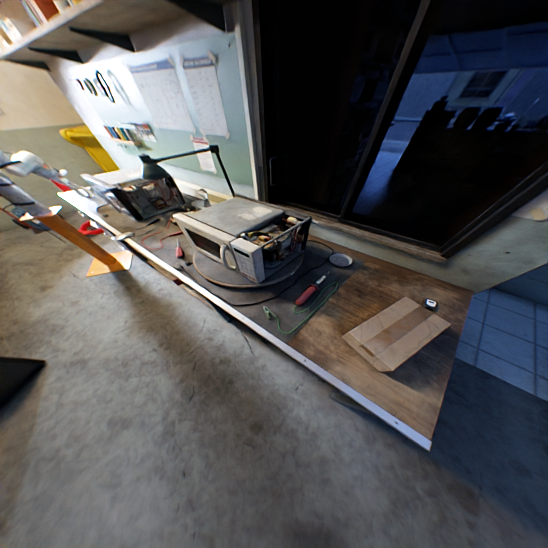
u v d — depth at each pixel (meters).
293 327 0.685
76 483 0.949
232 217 0.759
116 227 1.226
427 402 0.517
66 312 1.702
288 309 0.741
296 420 1.114
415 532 0.826
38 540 0.829
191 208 1.370
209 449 1.030
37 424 1.123
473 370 1.292
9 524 0.862
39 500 0.912
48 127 2.467
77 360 1.391
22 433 1.095
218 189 1.344
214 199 1.382
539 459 0.979
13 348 1.467
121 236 1.111
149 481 0.949
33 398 1.221
